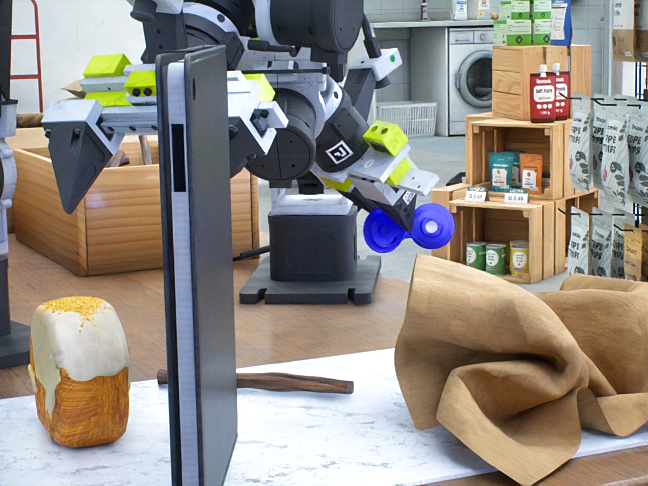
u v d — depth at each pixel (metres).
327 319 1.265
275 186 1.136
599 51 12.150
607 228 3.845
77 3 10.227
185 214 0.695
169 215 0.703
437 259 0.920
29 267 1.560
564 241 5.249
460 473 0.829
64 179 0.983
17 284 1.462
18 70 10.119
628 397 0.905
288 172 1.123
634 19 3.593
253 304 1.337
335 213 1.384
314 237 1.386
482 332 0.880
